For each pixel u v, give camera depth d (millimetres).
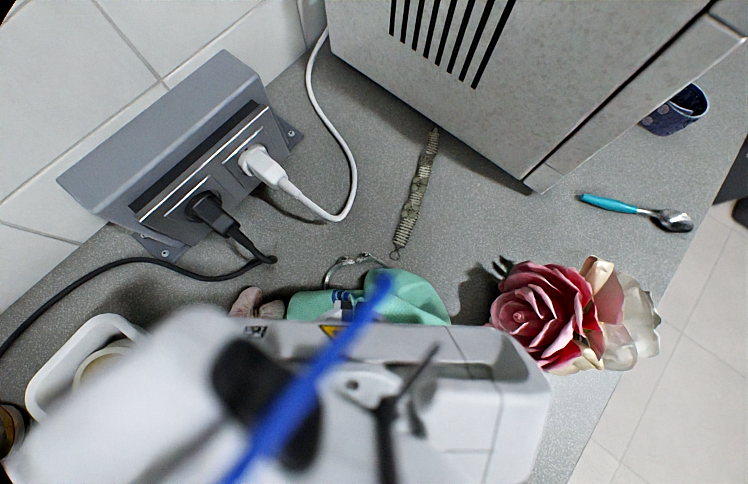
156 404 52
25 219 294
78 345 284
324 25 446
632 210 375
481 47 273
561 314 268
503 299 312
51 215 310
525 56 255
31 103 245
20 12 206
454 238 367
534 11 226
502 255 364
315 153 391
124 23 260
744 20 163
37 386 271
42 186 288
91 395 54
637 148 414
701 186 402
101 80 273
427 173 385
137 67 288
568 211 384
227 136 274
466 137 377
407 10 292
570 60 235
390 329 178
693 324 1259
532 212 381
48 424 56
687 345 1234
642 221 384
